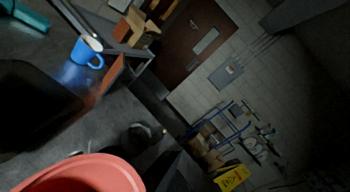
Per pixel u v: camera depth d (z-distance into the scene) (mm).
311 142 2296
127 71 1527
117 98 568
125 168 212
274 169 2599
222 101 2495
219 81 2305
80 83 476
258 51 2127
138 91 2322
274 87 2210
